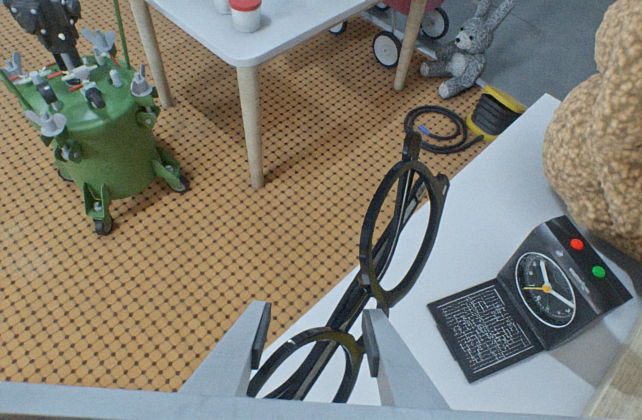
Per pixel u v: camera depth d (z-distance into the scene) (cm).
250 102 108.1
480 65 158.3
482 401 30.1
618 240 35.0
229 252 122.9
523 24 199.4
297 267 121.6
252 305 15.0
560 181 36.9
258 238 126.0
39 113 99.0
